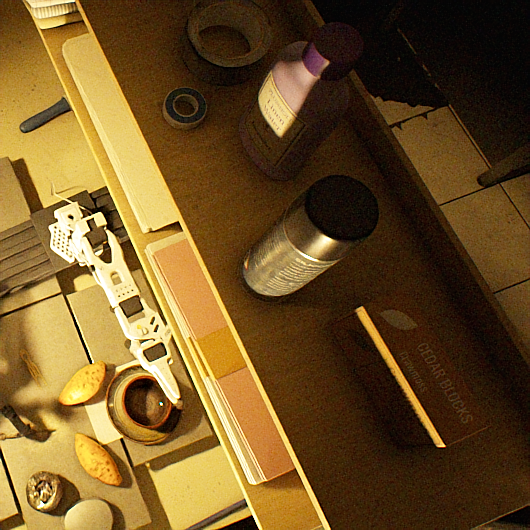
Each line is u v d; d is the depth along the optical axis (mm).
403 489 739
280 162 824
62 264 1517
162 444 1425
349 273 822
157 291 1124
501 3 2220
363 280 818
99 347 1498
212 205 858
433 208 794
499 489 735
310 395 775
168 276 1081
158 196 1137
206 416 1487
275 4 956
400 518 729
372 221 600
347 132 885
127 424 1430
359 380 776
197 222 851
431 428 671
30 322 1522
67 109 1734
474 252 2495
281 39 936
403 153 819
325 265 658
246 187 864
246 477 1023
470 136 2651
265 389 779
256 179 867
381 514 731
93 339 1504
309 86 704
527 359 732
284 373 785
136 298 1236
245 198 859
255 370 787
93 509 1354
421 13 2571
